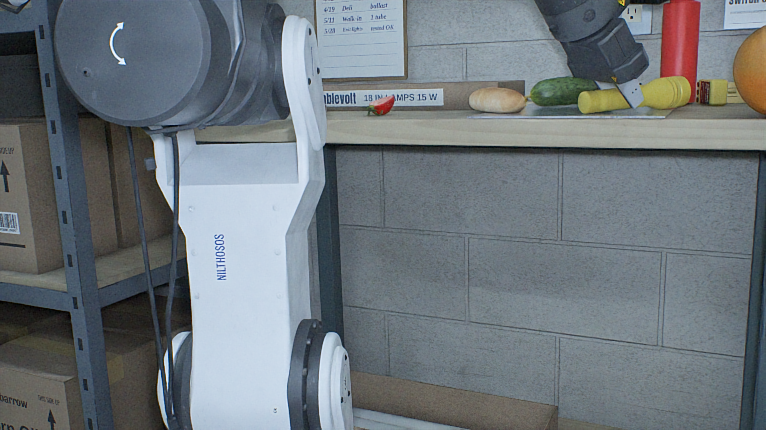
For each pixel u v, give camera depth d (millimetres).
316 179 739
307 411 729
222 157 759
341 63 1567
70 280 1215
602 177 1396
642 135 858
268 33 622
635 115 887
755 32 793
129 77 486
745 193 1290
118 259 1393
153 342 1523
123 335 1556
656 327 1406
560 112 996
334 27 1559
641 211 1376
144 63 483
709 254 1337
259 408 715
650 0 879
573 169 1418
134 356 1477
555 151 1427
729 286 1332
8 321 1649
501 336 1557
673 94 971
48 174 1307
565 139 899
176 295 1963
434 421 1447
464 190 1529
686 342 1386
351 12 1534
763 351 873
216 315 723
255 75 602
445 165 1537
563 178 1430
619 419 1475
